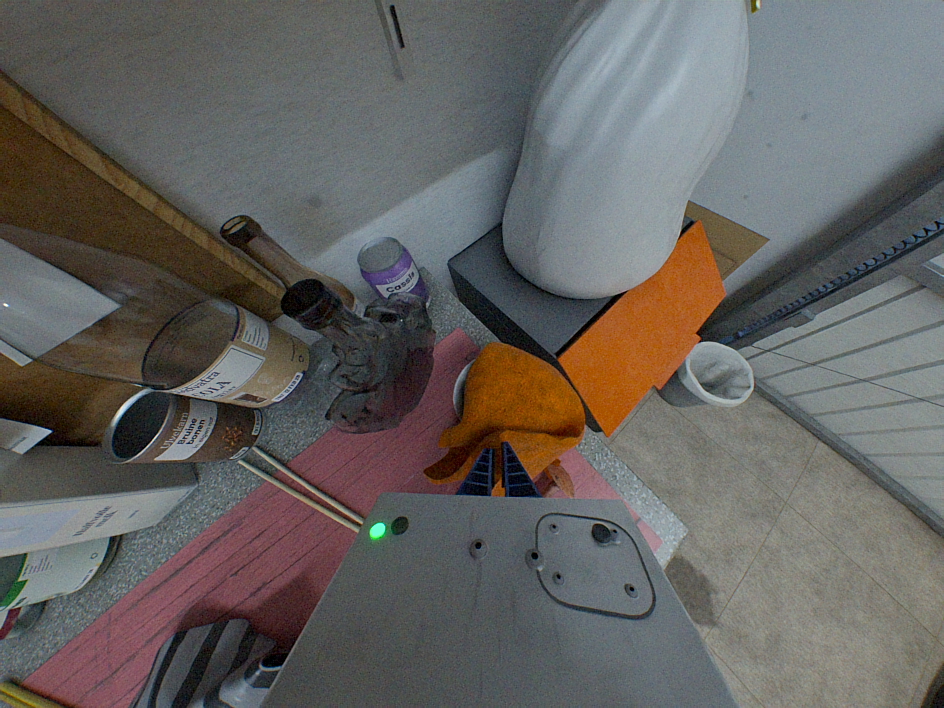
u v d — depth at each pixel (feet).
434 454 0.922
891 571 2.485
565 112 0.661
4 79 0.325
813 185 2.016
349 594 0.209
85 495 0.653
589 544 0.249
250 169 0.664
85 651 0.720
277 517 0.873
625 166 0.663
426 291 1.144
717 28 0.515
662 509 0.780
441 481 0.688
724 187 2.533
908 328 1.998
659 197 0.748
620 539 0.252
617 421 1.223
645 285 1.228
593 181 0.714
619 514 0.282
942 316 1.781
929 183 1.420
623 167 0.666
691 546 2.860
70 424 0.715
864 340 2.311
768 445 3.236
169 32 0.436
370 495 0.879
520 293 1.259
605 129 0.643
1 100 0.334
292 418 1.044
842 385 2.681
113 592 0.803
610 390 1.190
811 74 1.653
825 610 2.439
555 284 1.061
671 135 0.614
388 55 0.692
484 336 1.132
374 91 0.730
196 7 0.437
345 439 0.978
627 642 0.173
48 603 0.794
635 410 3.630
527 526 0.271
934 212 1.408
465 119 0.978
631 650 0.169
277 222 0.793
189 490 0.930
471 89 0.912
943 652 2.078
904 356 2.121
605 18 0.554
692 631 0.176
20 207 0.427
